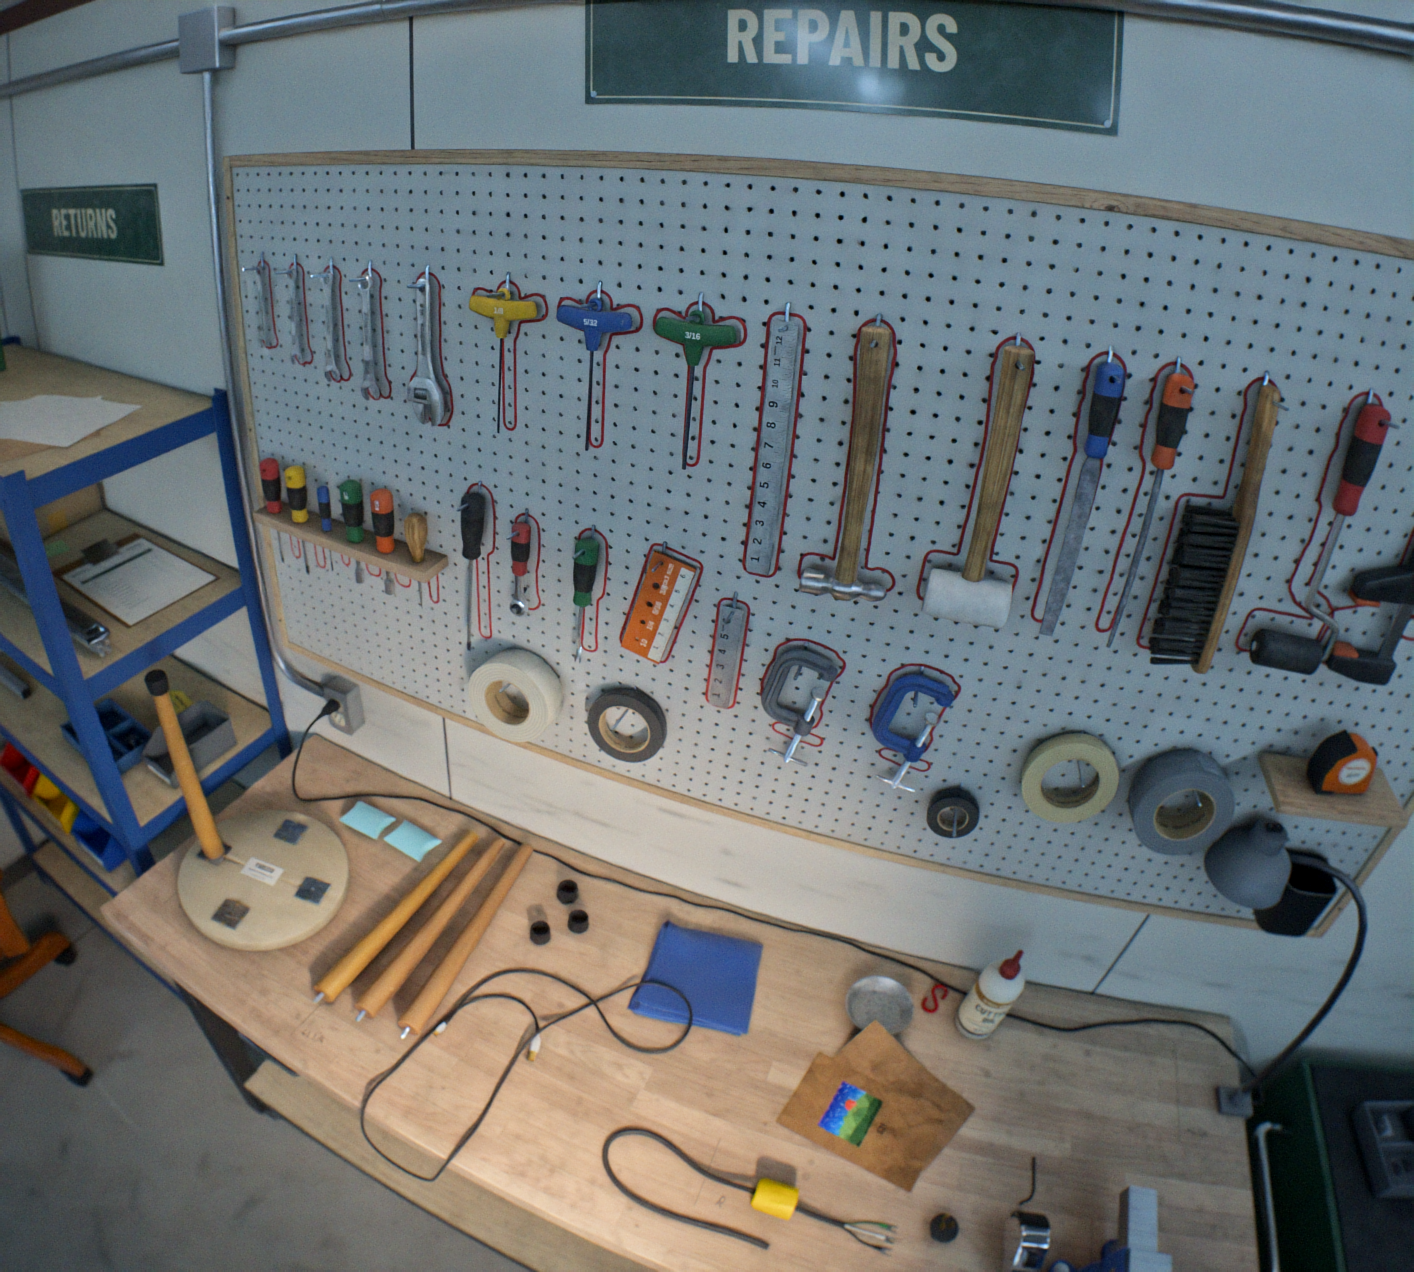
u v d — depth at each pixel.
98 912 1.741
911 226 0.783
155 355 1.486
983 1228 0.570
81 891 1.799
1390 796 0.538
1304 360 0.580
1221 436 0.642
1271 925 0.616
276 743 1.687
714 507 0.957
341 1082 0.838
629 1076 0.859
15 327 1.798
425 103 1.032
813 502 0.892
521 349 1.031
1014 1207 0.585
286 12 1.105
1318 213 0.559
